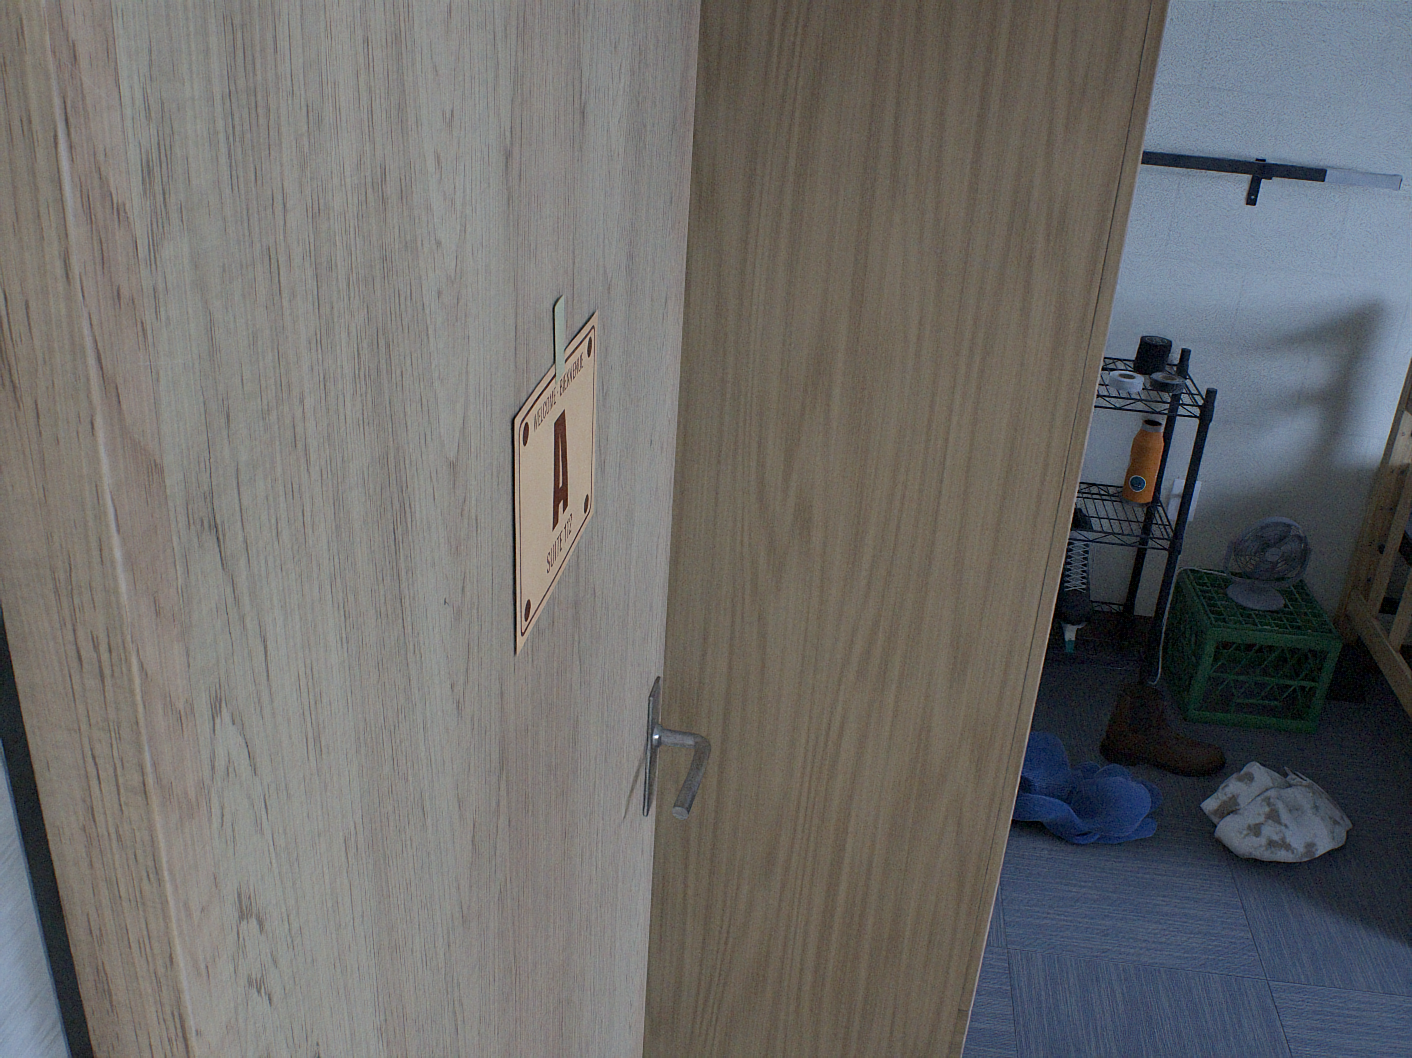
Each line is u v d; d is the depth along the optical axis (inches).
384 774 22.83
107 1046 17.13
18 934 15.65
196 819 16.17
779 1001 72.67
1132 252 126.29
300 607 18.51
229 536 16.16
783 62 51.94
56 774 15.22
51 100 11.77
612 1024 53.78
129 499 13.83
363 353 19.62
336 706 20.28
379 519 21.12
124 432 13.57
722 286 56.09
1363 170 120.37
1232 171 119.65
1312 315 126.55
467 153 23.06
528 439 29.36
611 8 32.07
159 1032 16.83
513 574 29.73
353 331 19.14
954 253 54.26
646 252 40.48
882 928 69.58
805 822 67.29
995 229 53.63
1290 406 130.58
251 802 17.67
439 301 22.62
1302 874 110.73
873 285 55.25
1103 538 139.12
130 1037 16.97
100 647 14.31
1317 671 130.34
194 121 14.12
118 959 16.38
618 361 38.36
